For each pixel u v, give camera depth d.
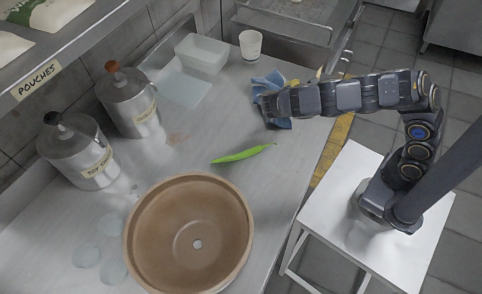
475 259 1.580
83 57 0.833
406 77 0.491
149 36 1.042
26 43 0.473
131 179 0.851
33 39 0.489
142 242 0.671
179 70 1.118
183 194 0.746
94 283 0.693
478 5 2.053
